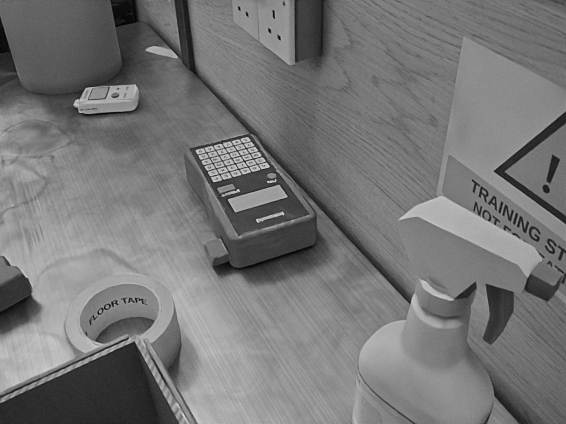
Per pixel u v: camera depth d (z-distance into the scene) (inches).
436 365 14.41
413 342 14.43
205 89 39.44
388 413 16.00
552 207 16.03
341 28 22.91
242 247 25.21
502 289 12.23
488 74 16.63
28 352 22.72
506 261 11.64
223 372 21.90
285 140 31.37
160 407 17.47
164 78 40.88
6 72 42.48
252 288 25.21
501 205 17.88
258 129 34.42
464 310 13.45
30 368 22.13
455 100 18.26
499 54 16.05
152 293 22.58
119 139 34.77
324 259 26.50
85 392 16.79
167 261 26.60
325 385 21.37
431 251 12.99
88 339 20.73
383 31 20.52
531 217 16.88
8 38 38.23
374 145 23.50
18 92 39.91
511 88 16.01
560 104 14.69
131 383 17.66
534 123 15.67
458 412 14.53
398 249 24.37
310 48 24.38
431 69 18.87
